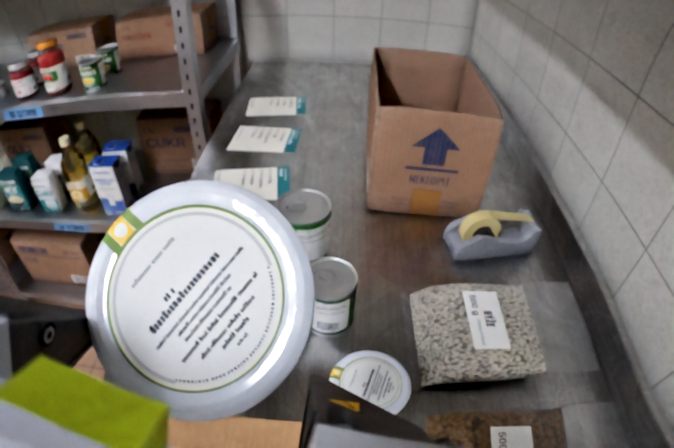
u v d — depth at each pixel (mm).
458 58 783
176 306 132
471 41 1185
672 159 388
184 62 833
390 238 662
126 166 1196
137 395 64
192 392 125
